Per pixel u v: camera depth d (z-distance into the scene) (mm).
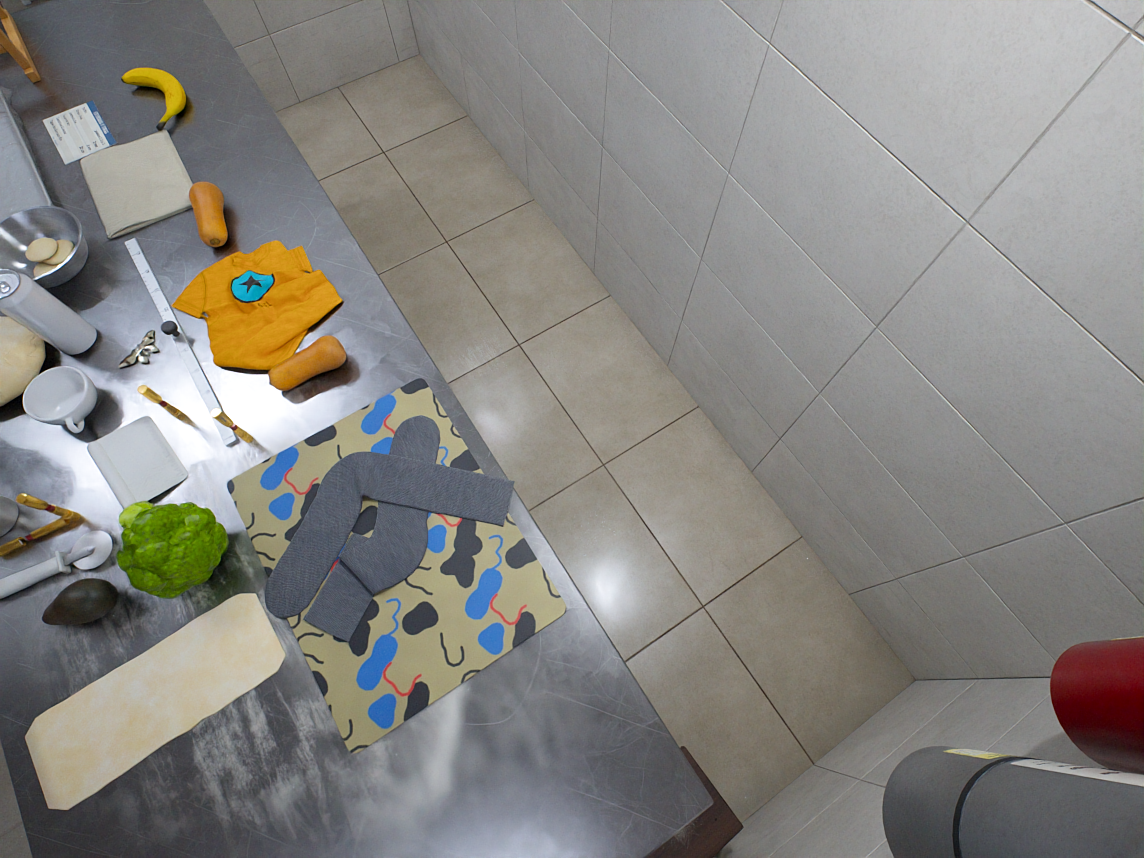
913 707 1552
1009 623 1265
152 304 1126
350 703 874
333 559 947
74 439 1023
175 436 1028
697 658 1731
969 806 626
